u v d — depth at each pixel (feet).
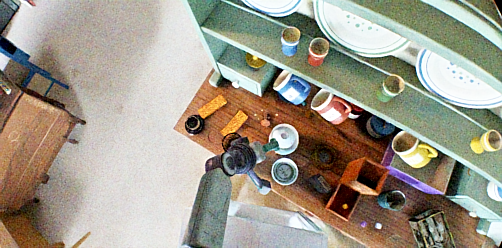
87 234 5.687
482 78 0.989
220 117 3.151
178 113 6.368
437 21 1.033
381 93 1.865
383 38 1.762
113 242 5.711
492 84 0.972
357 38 1.905
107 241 5.731
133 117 6.483
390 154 2.624
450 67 1.624
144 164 6.123
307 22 2.137
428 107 1.837
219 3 2.291
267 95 3.157
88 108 6.722
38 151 5.216
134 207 5.876
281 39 1.937
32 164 5.195
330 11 1.824
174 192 5.866
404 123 1.829
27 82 5.687
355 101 1.927
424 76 1.782
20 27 8.071
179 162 6.038
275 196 5.596
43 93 7.073
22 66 5.615
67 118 5.602
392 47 1.750
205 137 3.106
